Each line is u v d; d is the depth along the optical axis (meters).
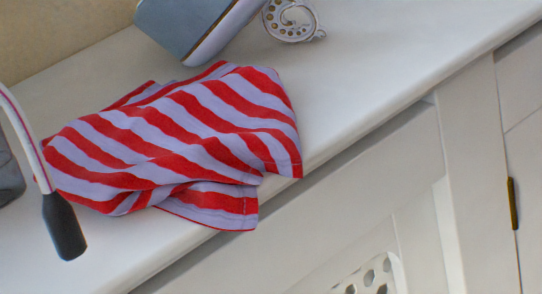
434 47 0.666
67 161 0.596
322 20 0.735
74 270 0.541
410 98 0.631
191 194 0.574
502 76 0.710
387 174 0.663
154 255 0.540
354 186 0.646
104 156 0.602
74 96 0.715
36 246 0.568
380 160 0.655
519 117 0.736
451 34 0.677
